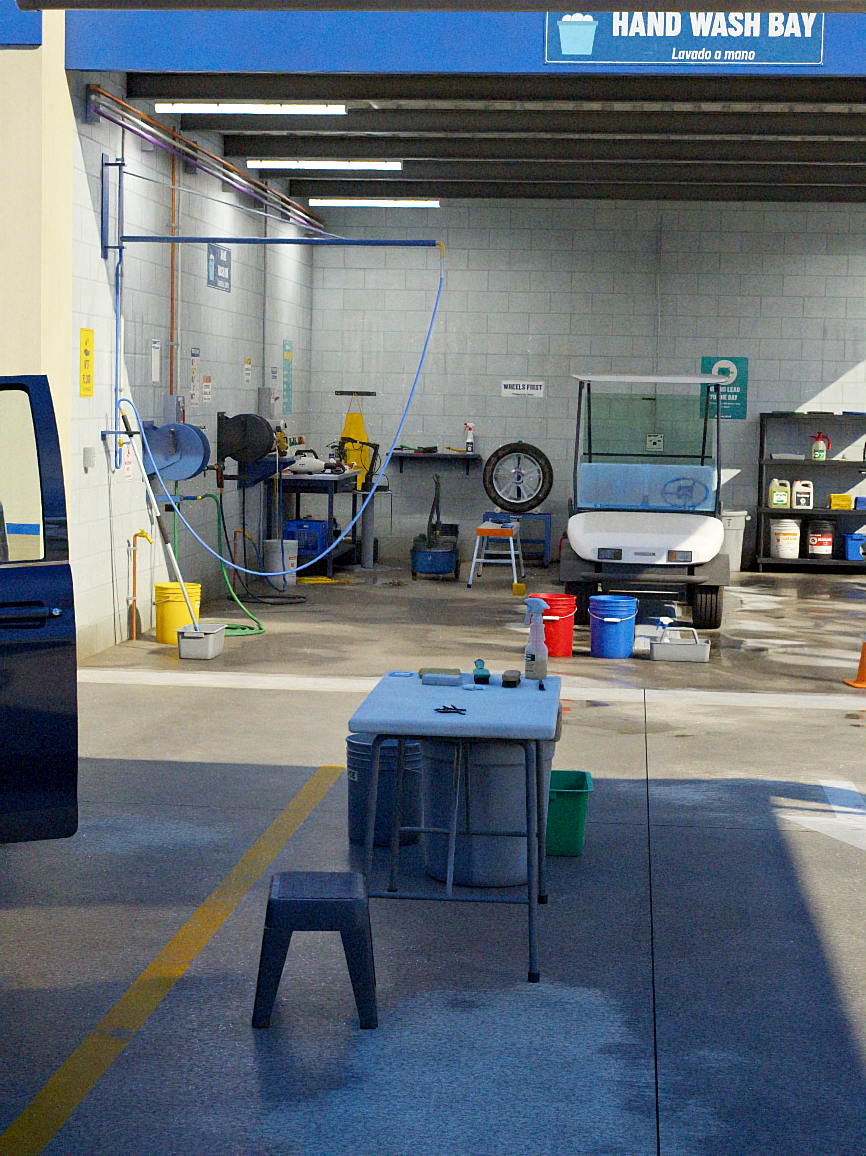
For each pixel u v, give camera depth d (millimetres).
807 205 19516
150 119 12812
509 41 11029
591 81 12379
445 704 5794
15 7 10828
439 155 15478
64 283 11407
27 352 11005
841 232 19507
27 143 10909
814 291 19578
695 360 19743
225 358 15933
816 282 19569
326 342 20078
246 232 16627
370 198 18503
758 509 19435
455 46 11059
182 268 14340
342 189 18561
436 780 6679
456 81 12457
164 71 11522
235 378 16355
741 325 19672
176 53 11210
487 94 12446
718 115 13787
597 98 12384
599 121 13867
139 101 12976
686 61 10944
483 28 11037
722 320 19686
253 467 16575
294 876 5371
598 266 19758
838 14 10849
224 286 15801
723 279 19652
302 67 11149
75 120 11529
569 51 10999
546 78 12403
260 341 17390
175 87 12628
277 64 11161
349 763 7274
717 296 19671
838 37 10859
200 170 14827
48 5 6051
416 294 19952
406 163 16996
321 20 11118
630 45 10965
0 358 11022
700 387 19760
